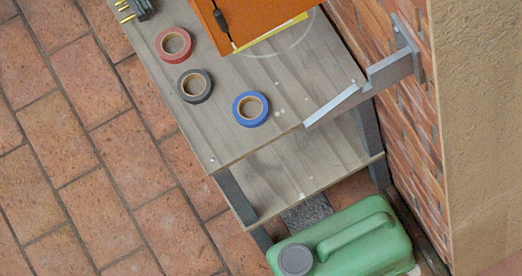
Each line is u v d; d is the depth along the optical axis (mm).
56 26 3143
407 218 2890
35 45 3137
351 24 2174
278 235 2920
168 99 2375
